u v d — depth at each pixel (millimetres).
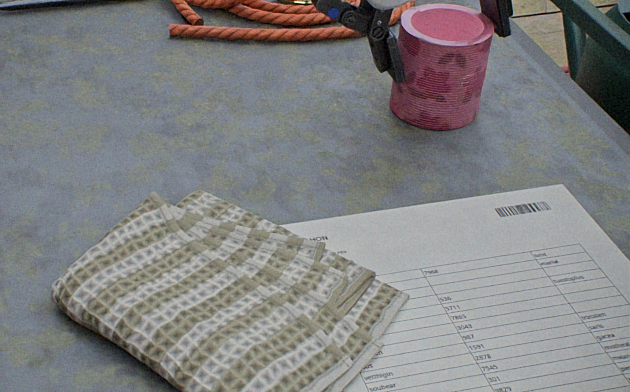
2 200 645
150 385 523
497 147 710
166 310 531
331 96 759
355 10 686
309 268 574
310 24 844
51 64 784
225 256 577
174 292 546
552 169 690
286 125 725
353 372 524
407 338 554
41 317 561
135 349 524
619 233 636
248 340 516
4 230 621
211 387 501
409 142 712
